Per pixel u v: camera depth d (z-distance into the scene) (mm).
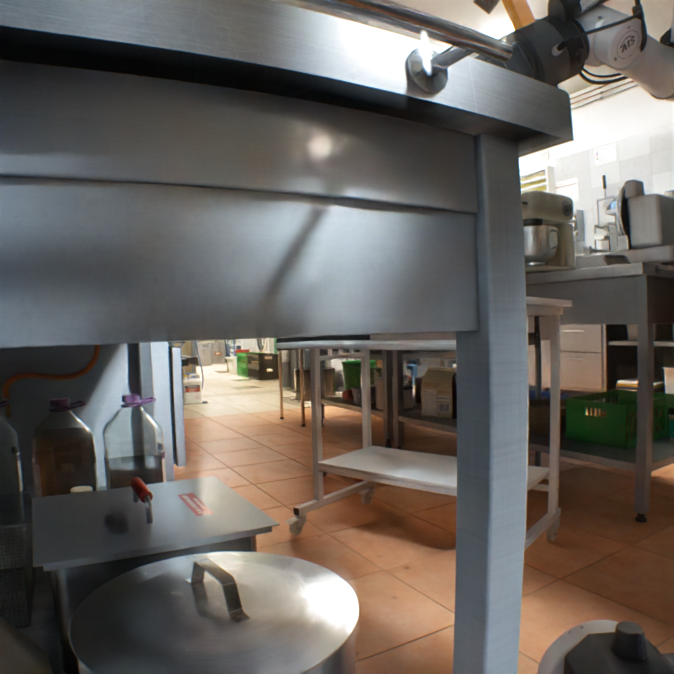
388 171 353
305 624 459
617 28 603
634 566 1384
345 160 337
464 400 413
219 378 7520
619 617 1137
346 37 299
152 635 432
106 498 935
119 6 237
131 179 275
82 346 1698
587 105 4493
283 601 498
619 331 3884
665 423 2050
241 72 320
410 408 3171
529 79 374
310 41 288
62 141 257
